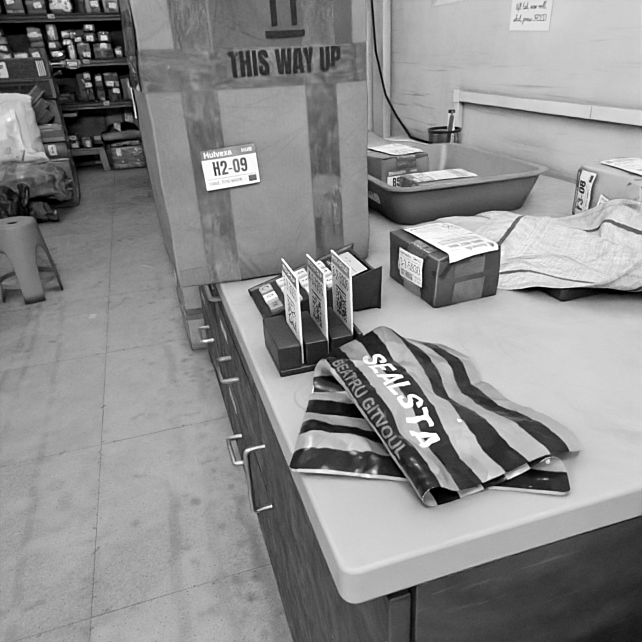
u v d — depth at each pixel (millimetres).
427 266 716
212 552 1332
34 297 2712
